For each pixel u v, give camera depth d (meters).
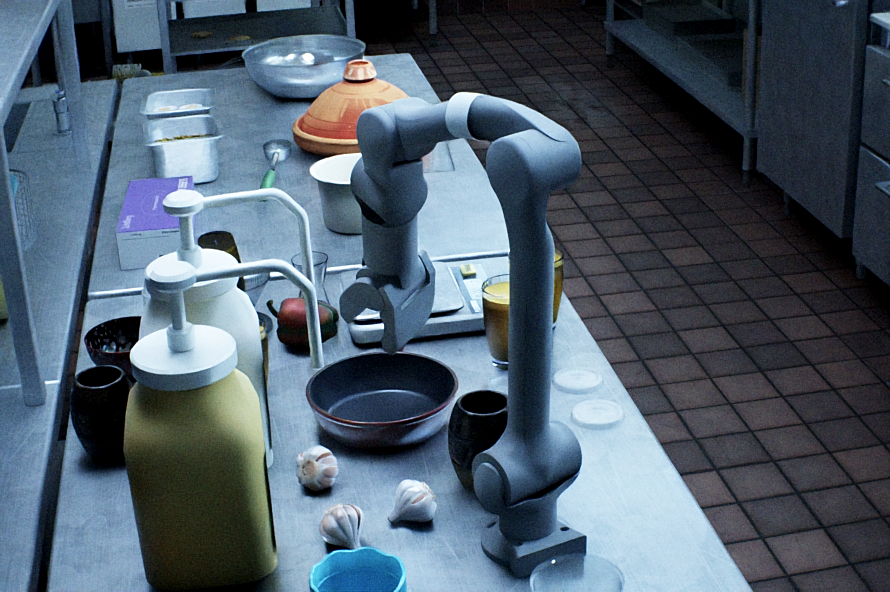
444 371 1.817
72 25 2.673
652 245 4.681
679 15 6.472
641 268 4.501
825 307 4.176
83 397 1.670
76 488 1.658
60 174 2.787
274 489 1.648
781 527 3.093
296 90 3.166
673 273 4.455
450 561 1.500
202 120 2.776
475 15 8.060
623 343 3.998
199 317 1.578
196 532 1.415
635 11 8.053
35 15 2.218
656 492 1.614
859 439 3.438
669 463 1.673
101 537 1.558
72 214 2.561
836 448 3.404
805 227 4.792
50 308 2.162
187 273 1.364
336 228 2.412
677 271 4.473
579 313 4.198
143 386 1.389
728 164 5.439
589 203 5.075
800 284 4.341
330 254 2.330
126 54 7.103
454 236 2.387
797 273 4.427
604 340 4.020
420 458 1.706
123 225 2.298
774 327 4.060
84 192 2.675
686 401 3.663
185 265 1.379
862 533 3.052
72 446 1.754
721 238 4.720
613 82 6.610
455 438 1.597
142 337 1.590
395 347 1.668
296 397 1.863
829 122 4.215
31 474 1.691
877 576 2.897
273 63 3.357
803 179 4.469
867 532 3.054
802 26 4.326
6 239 1.757
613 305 4.243
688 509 1.577
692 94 5.612
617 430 1.753
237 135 2.980
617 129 5.902
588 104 6.267
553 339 2.002
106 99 3.308
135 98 3.302
